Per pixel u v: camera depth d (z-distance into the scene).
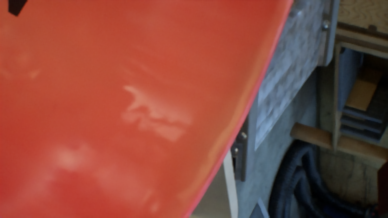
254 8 0.305
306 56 1.492
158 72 0.301
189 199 0.275
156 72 0.301
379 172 0.135
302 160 4.998
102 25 0.307
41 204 0.262
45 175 0.271
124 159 0.282
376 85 4.300
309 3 1.404
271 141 4.260
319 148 5.286
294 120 4.568
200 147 0.287
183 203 0.273
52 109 0.289
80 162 0.278
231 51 0.303
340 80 3.986
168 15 0.308
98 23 0.307
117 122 0.290
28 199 0.262
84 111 0.291
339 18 3.464
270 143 4.254
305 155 4.854
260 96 1.306
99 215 0.264
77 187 0.270
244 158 1.280
